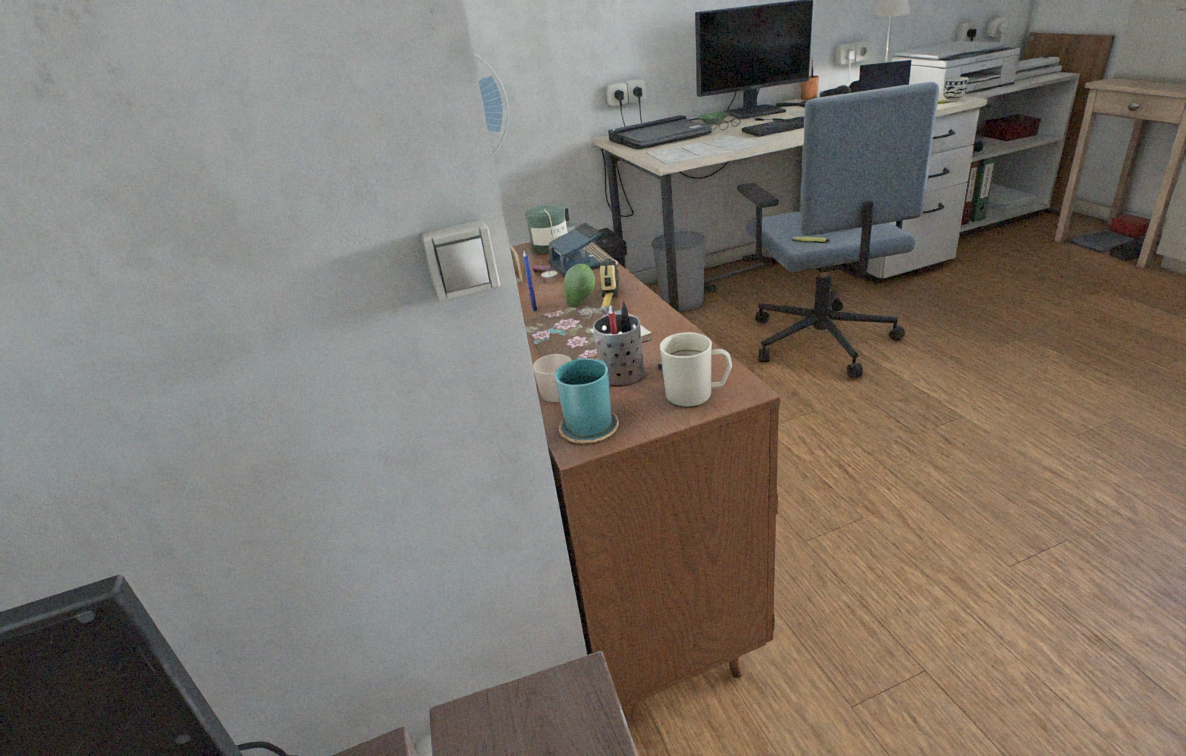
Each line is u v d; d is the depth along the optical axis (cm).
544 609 105.3
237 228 66.2
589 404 100.6
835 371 250.5
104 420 69.4
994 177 380.0
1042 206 353.7
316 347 74.2
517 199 295.2
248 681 90.4
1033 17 352.9
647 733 139.8
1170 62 276.2
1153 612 151.6
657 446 103.8
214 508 77.9
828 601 163.2
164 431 72.1
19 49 54.6
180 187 62.9
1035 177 357.0
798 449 213.8
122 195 61.5
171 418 71.7
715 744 136.4
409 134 68.2
